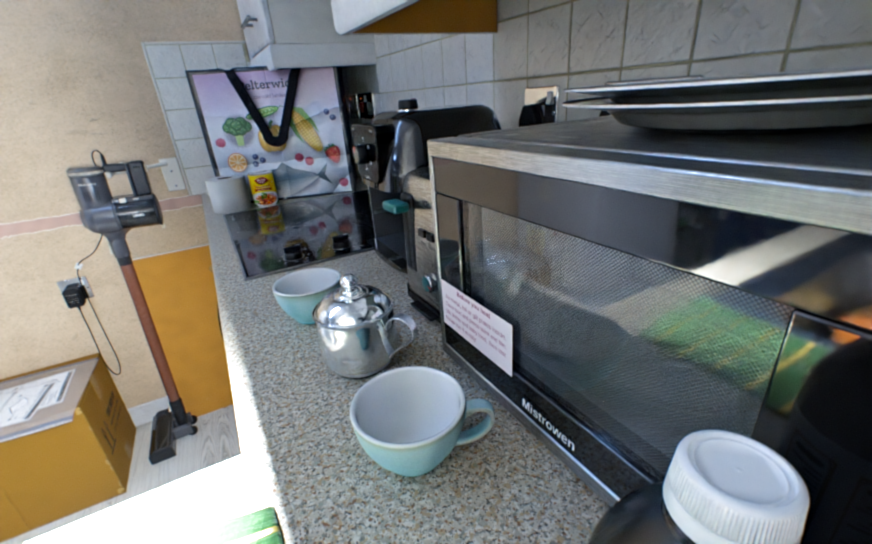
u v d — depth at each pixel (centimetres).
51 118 131.1
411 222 53.9
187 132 148.9
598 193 23.1
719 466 11.4
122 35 132.8
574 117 67.8
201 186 156.6
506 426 38.4
